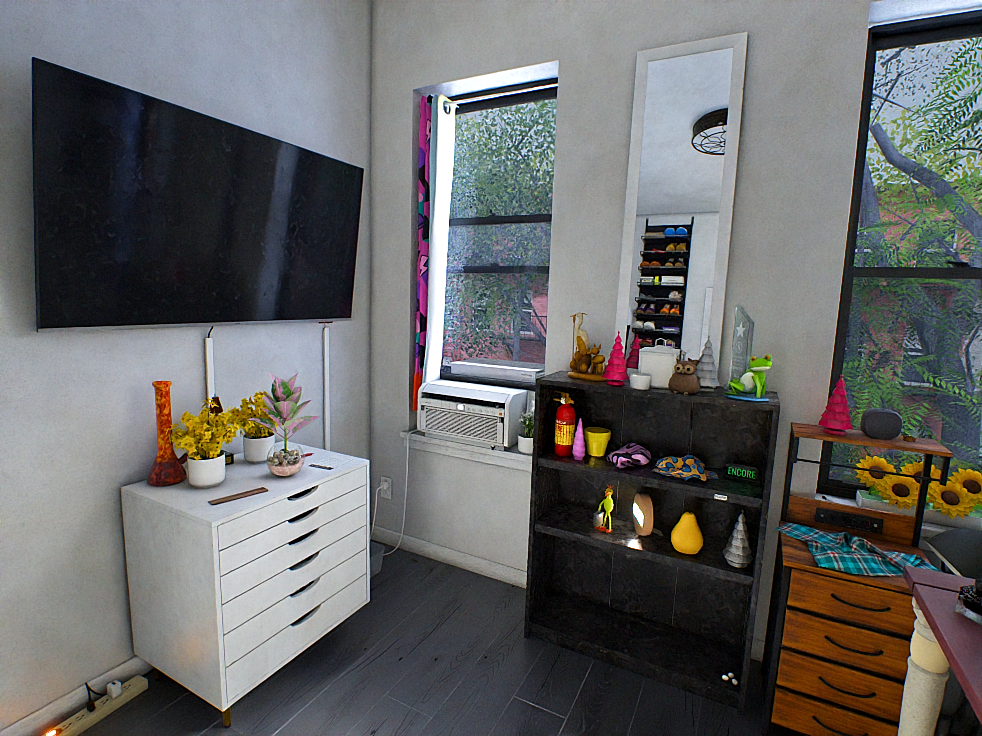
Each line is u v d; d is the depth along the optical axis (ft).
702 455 6.217
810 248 5.648
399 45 7.904
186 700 5.421
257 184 6.124
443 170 7.999
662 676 5.900
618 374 5.847
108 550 5.353
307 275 7.097
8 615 4.615
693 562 5.585
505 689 5.760
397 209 8.240
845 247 5.498
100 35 4.852
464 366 8.885
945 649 2.971
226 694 4.891
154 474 5.385
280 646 5.456
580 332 6.303
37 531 4.772
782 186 5.712
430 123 7.924
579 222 6.857
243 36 6.183
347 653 6.259
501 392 7.707
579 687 5.821
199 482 5.324
